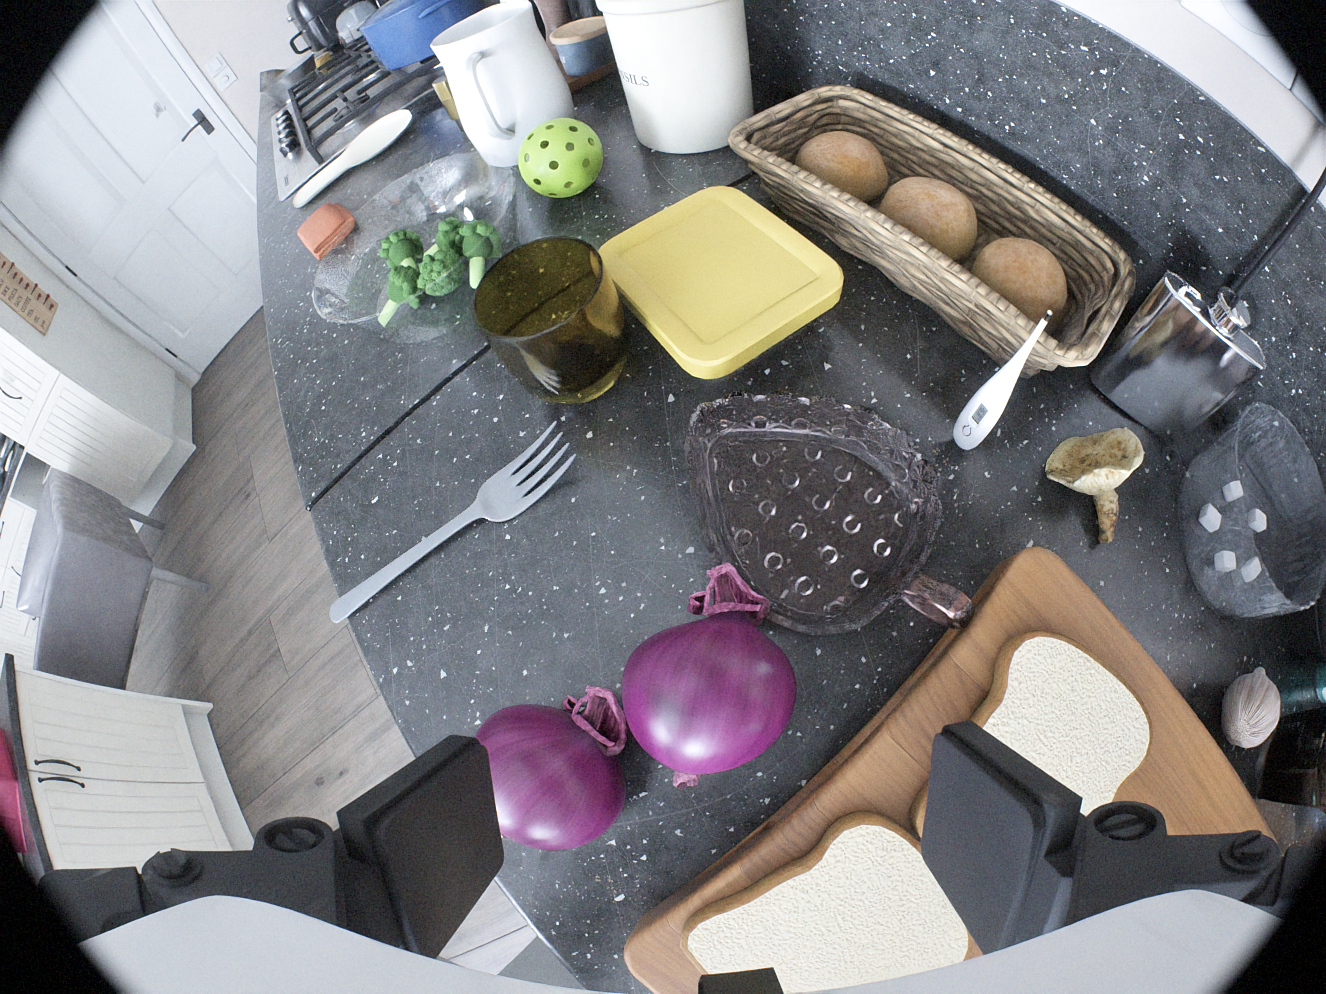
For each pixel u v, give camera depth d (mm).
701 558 278
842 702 238
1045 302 252
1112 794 150
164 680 1336
